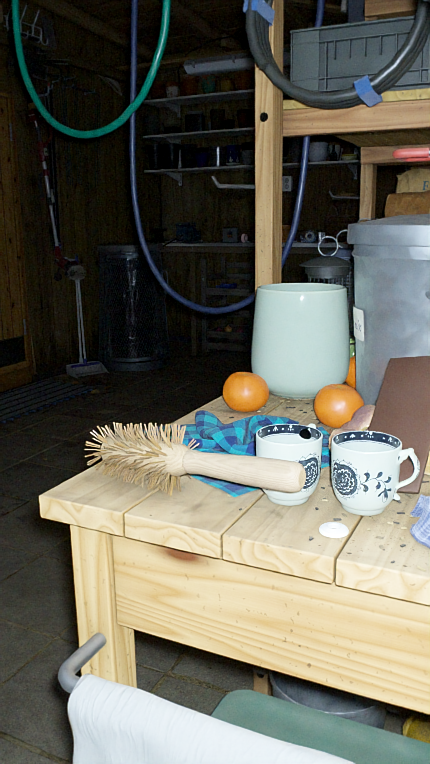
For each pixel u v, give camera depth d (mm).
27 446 3438
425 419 651
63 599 2031
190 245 5455
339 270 1283
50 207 4582
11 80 4301
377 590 513
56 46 4654
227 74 5591
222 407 952
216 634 630
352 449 631
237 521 591
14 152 4425
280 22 1158
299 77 1194
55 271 4896
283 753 519
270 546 547
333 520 589
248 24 1037
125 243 5139
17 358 4663
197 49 5653
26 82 1527
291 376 949
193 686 1641
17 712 1553
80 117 4974
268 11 1070
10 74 4287
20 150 4446
